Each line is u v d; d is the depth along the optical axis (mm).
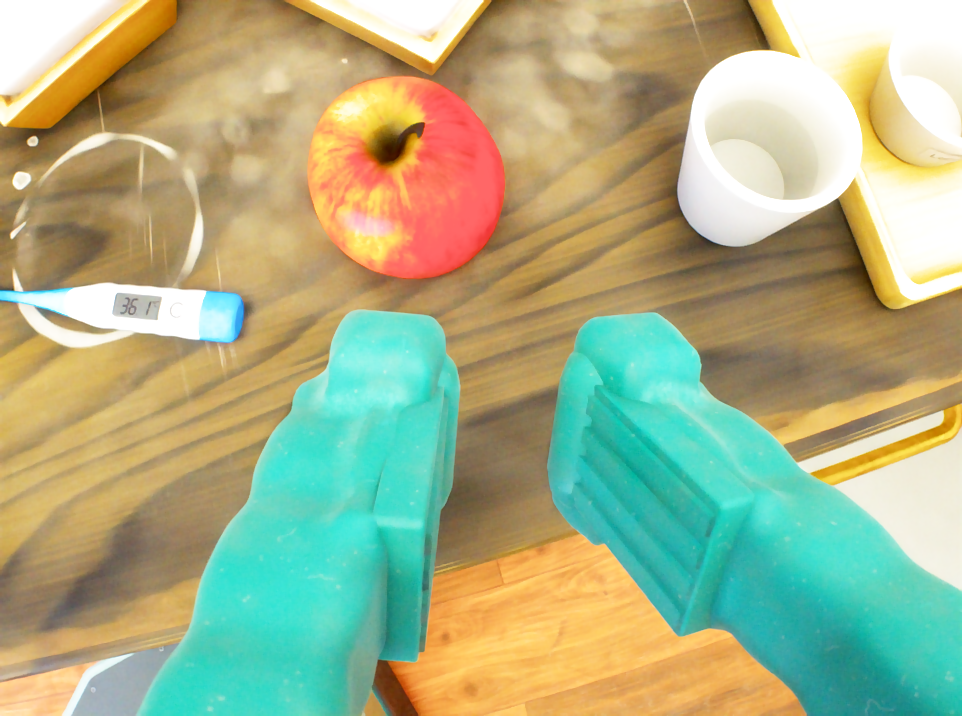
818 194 226
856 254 285
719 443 92
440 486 95
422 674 1123
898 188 282
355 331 97
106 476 286
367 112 237
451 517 276
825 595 73
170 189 305
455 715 1110
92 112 314
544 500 276
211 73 313
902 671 62
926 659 62
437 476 85
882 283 271
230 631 61
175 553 279
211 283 297
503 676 1116
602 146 297
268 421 286
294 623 63
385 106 237
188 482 284
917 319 279
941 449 1128
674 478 88
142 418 289
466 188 235
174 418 288
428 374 95
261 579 66
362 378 94
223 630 61
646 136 297
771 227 249
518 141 300
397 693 1043
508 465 279
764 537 80
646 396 101
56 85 283
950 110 280
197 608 64
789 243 287
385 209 233
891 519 1115
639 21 306
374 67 309
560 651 1118
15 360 296
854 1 297
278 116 307
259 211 301
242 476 283
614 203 293
